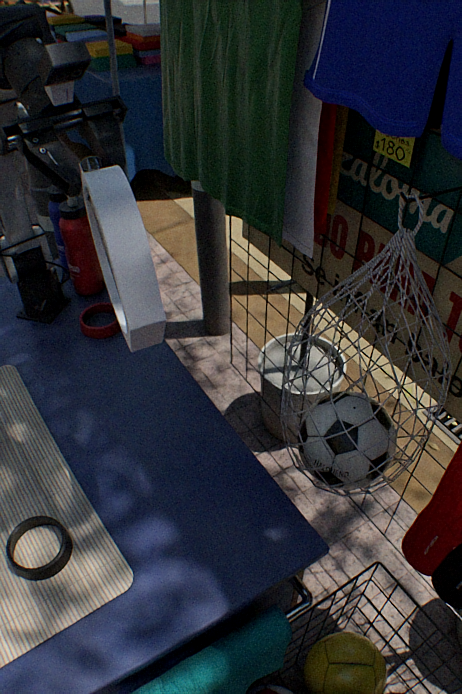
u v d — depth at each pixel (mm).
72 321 980
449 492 881
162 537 671
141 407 835
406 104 547
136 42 2702
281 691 1038
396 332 999
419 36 491
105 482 724
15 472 715
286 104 701
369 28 534
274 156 777
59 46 407
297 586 700
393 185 849
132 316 433
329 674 1056
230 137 851
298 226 886
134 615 588
